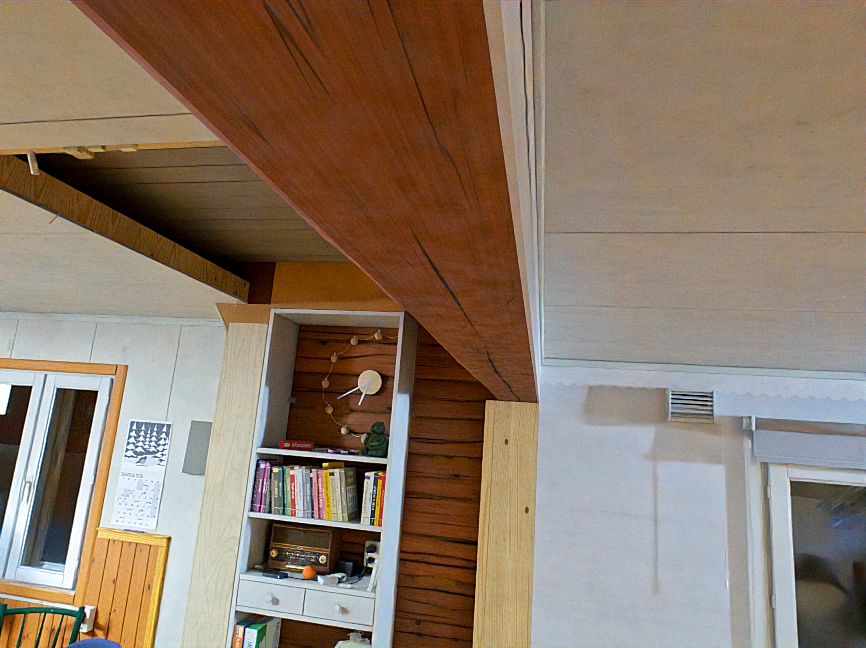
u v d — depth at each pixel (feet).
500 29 0.765
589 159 2.421
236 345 8.781
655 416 7.860
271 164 1.221
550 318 5.612
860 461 7.071
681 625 7.269
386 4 0.735
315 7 0.750
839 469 7.206
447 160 1.143
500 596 7.785
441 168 1.179
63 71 3.067
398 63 0.852
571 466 7.950
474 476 8.617
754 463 7.442
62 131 3.742
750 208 2.780
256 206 6.724
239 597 7.951
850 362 6.783
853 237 3.039
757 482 7.389
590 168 2.499
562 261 3.814
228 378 8.690
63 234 6.010
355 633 7.975
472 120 0.991
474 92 0.910
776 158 2.298
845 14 1.535
